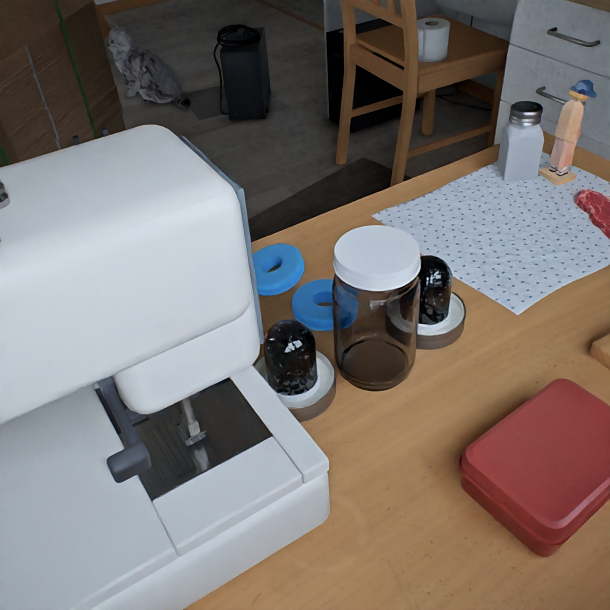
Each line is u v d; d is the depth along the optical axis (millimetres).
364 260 512
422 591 450
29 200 307
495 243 756
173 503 417
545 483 458
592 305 665
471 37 2086
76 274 287
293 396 567
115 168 327
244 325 372
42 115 1926
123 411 346
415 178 881
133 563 387
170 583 408
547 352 618
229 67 2615
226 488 423
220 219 314
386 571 462
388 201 840
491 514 486
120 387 358
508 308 668
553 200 819
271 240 787
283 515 439
